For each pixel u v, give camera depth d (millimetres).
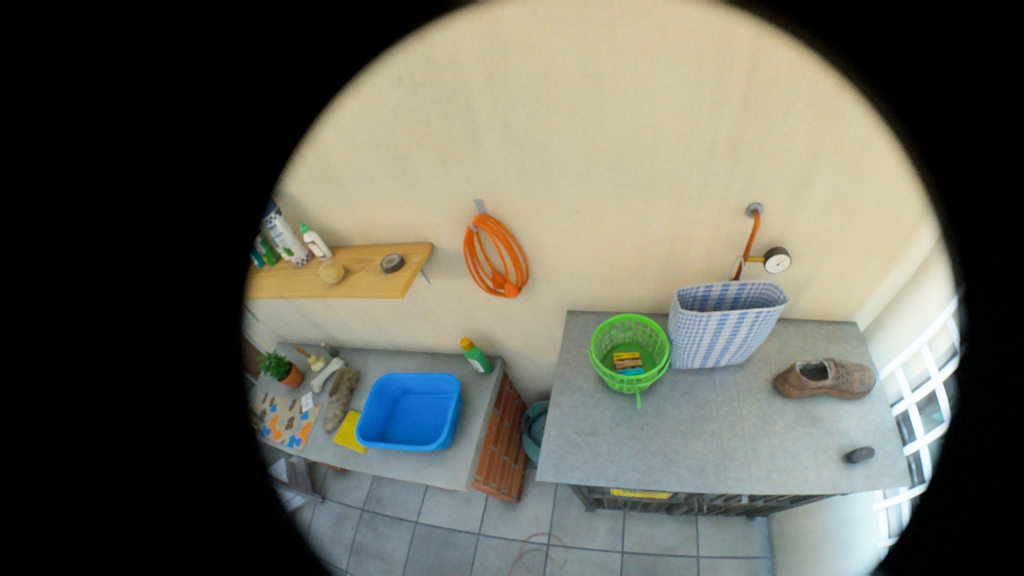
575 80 511
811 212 674
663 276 888
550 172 663
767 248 773
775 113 517
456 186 704
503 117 572
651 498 1203
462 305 1081
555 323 1121
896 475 679
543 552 1575
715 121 546
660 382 877
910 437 832
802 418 792
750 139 564
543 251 851
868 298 870
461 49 469
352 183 700
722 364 884
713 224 734
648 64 480
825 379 761
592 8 413
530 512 1695
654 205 709
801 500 1074
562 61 486
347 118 561
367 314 1179
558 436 804
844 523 981
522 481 1774
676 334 763
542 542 1604
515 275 937
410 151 633
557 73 503
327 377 1332
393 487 1787
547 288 972
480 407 1219
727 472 730
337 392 1204
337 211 771
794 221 699
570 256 857
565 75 505
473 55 478
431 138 609
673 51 459
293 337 1415
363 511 1700
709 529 1597
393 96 533
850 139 526
